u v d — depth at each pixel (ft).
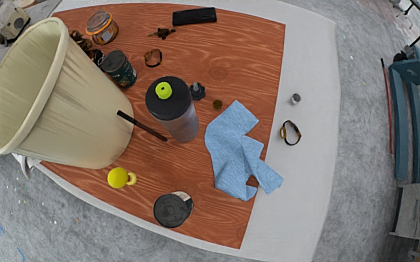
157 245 3.648
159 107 0.911
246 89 1.632
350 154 3.934
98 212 3.845
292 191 1.415
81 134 0.966
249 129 1.532
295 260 1.252
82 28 1.976
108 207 1.435
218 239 1.346
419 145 3.549
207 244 1.346
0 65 0.690
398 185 3.582
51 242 3.612
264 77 1.656
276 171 1.463
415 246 2.906
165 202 1.124
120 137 1.401
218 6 1.919
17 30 2.162
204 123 1.572
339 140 4.034
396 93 3.997
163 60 1.741
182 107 0.919
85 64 0.905
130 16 1.945
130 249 3.625
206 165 1.490
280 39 1.763
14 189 3.998
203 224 1.380
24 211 3.821
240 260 3.509
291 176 1.446
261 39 1.766
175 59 1.737
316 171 1.427
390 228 3.318
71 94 0.789
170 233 1.376
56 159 0.949
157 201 1.126
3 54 2.271
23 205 3.869
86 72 0.905
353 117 4.157
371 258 3.174
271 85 1.634
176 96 0.916
